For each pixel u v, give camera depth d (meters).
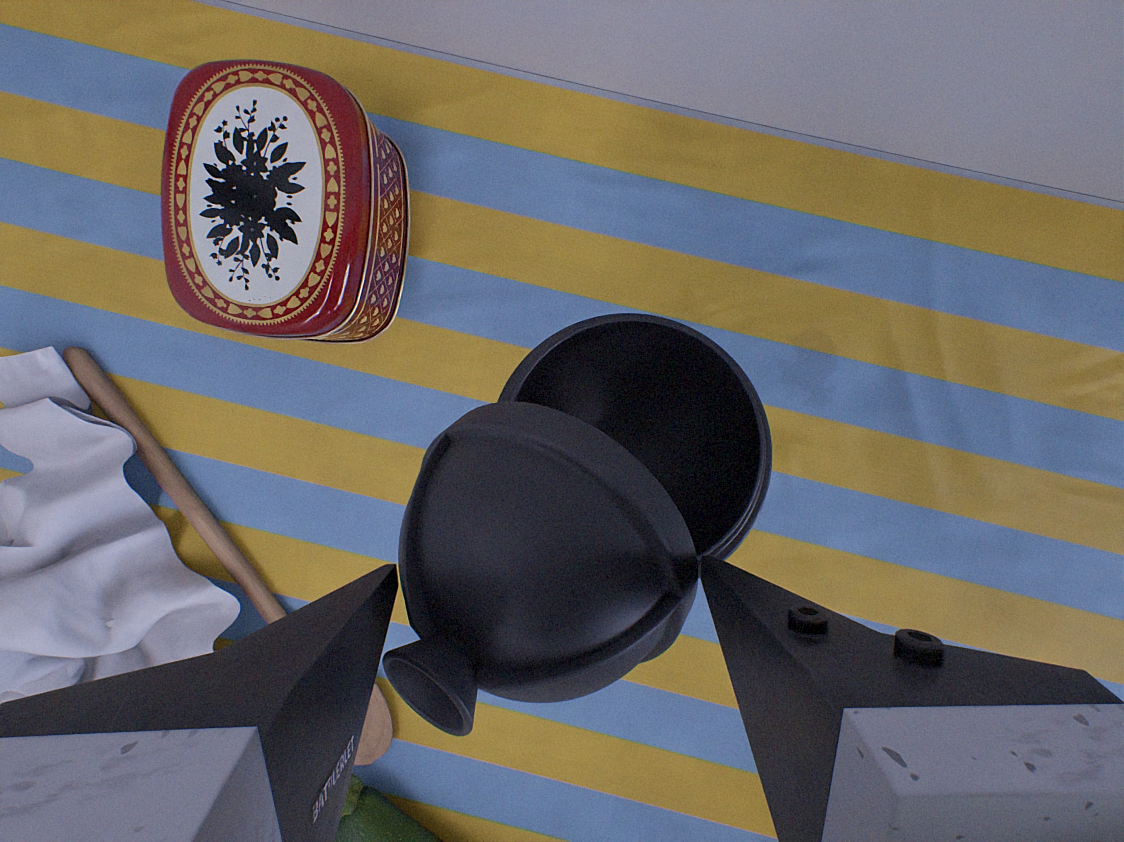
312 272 0.256
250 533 0.344
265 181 0.254
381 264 0.293
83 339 0.339
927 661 0.080
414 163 0.322
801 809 0.083
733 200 0.316
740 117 0.309
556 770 0.348
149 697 0.077
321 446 0.338
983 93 0.242
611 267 0.322
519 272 0.324
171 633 0.341
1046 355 0.316
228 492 0.342
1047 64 0.217
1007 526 0.324
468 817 0.352
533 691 0.121
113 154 0.329
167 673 0.083
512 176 0.320
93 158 0.330
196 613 0.335
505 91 0.317
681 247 0.319
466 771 0.350
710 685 0.339
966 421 0.320
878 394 0.321
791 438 0.325
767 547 0.331
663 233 0.319
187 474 0.343
